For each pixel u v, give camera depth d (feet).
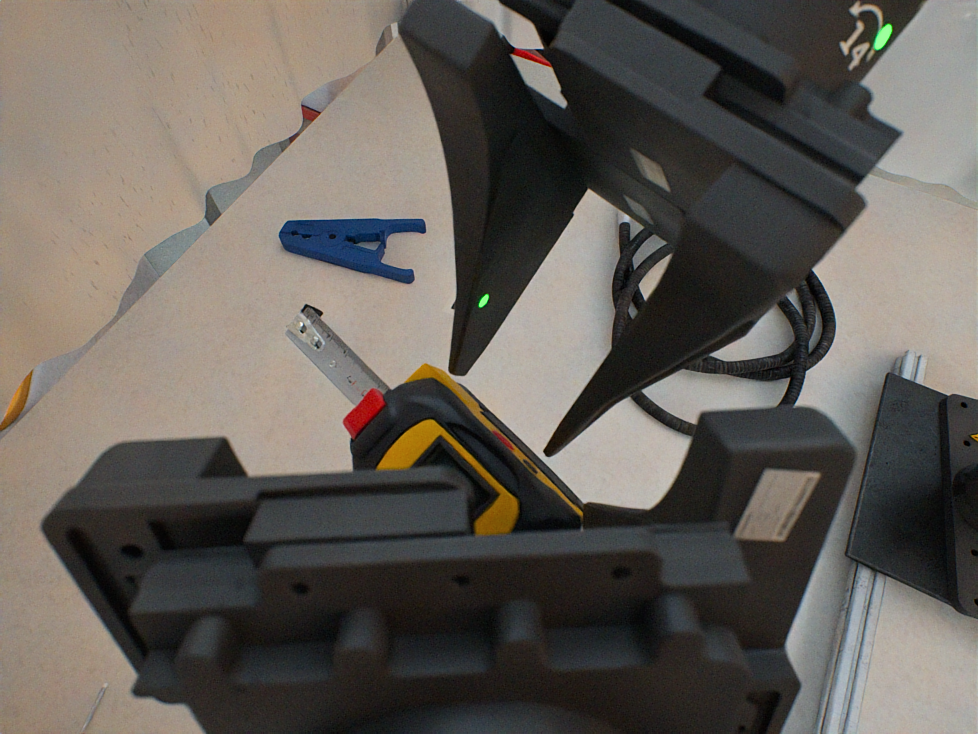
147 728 1.457
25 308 1.743
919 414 1.787
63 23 1.534
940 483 1.686
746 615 0.350
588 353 1.974
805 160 0.295
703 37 0.314
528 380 1.924
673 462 1.797
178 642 0.256
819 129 0.313
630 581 0.239
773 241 0.302
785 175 0.298
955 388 1.928
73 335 1.915
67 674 1.511
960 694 1.514
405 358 1.957
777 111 0.320
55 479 1.750
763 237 0.304
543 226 0.612
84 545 0.285
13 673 1.511
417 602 0.244
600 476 1.774
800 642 1.566
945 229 2.248
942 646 1.566
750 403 1.894
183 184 2.083
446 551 0.233
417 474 0.270
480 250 0.533
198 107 2.031
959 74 2.022
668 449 1.817
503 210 0.512
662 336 0.443
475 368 1.942
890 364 1.968
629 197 0.561
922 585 1.554
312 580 0.235
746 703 0.364
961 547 1.570
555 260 2.157
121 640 0.317
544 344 1.988
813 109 0.315
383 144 2.429
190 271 2.114
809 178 0.294
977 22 1.901
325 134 2.453
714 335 0.402
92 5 1.591
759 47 0.303
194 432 1.825
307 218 2.237
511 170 0.479
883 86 2.181
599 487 1.758
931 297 2.098
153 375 1.916
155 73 1.882
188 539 0.285
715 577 0.243
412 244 2.184
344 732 0.266
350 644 0.232
